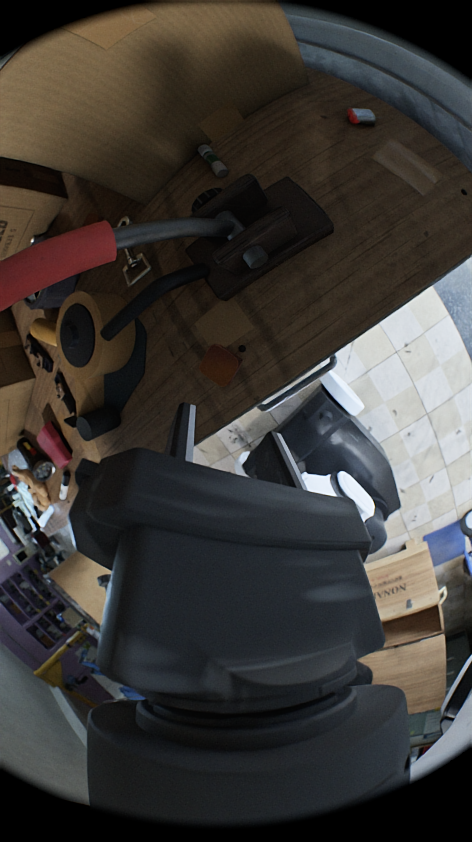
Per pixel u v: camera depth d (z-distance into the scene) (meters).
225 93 0.081
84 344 0.227
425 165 0.078
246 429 1.150
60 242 0.078
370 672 0.237
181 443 0.097
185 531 0.055
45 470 0.483
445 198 0.086
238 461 1.055
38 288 0.086
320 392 0.781
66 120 0.055
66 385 0.353
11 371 0.362
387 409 0.847
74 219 0.249
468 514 0.714
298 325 0.193
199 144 0.145
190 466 0.072
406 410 0.810
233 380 0.234
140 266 0.234
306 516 0.072
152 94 0.064
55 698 1.907
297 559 0.060
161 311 0.242
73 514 0.055
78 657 3.901
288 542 0.062
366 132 0.086
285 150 0.130
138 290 0.245
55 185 0.225
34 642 3.339
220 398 0.247
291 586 0.052
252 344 0.215
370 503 0.711
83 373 0.247
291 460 0.121
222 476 0.074
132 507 0.053
